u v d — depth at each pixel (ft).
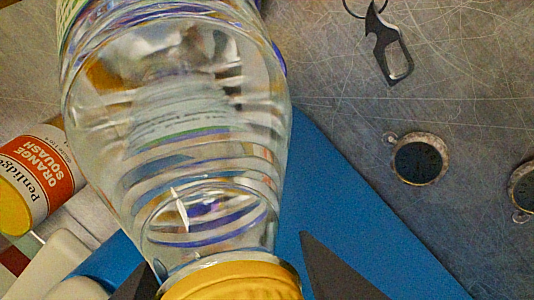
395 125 1.531
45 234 2.274
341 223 1.484
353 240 1.487
